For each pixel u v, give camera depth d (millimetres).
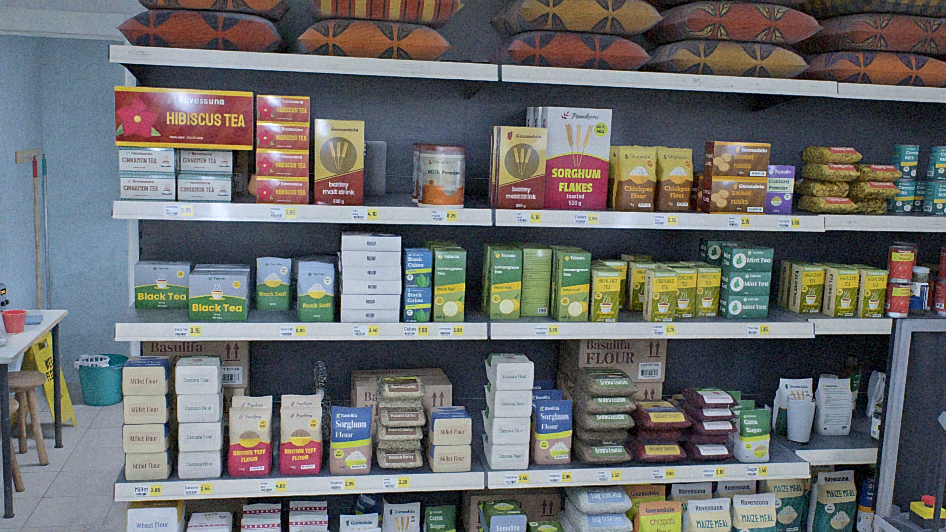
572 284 2701
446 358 3158
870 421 3280
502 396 2656
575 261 2692
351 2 2442
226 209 2458
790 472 2826
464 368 3175
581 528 2759
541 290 2762
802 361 3400
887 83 2841
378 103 2983
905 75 2832
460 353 3164
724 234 3267
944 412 2536
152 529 2542
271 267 2714
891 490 2722
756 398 3391
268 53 2417
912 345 2721
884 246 3386
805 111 3248
